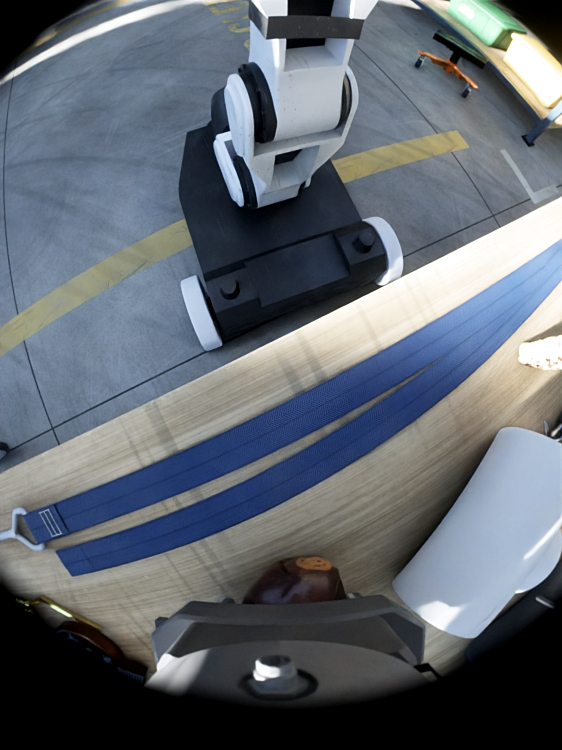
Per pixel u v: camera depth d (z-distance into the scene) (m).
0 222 1.006
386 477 0.217
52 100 1.120
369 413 0.221
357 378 0.224
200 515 0.200
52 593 0.172
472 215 1.175
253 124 0.439
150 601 0.184
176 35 1.235
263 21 0.277
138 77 1.165
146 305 1.014
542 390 0.238
